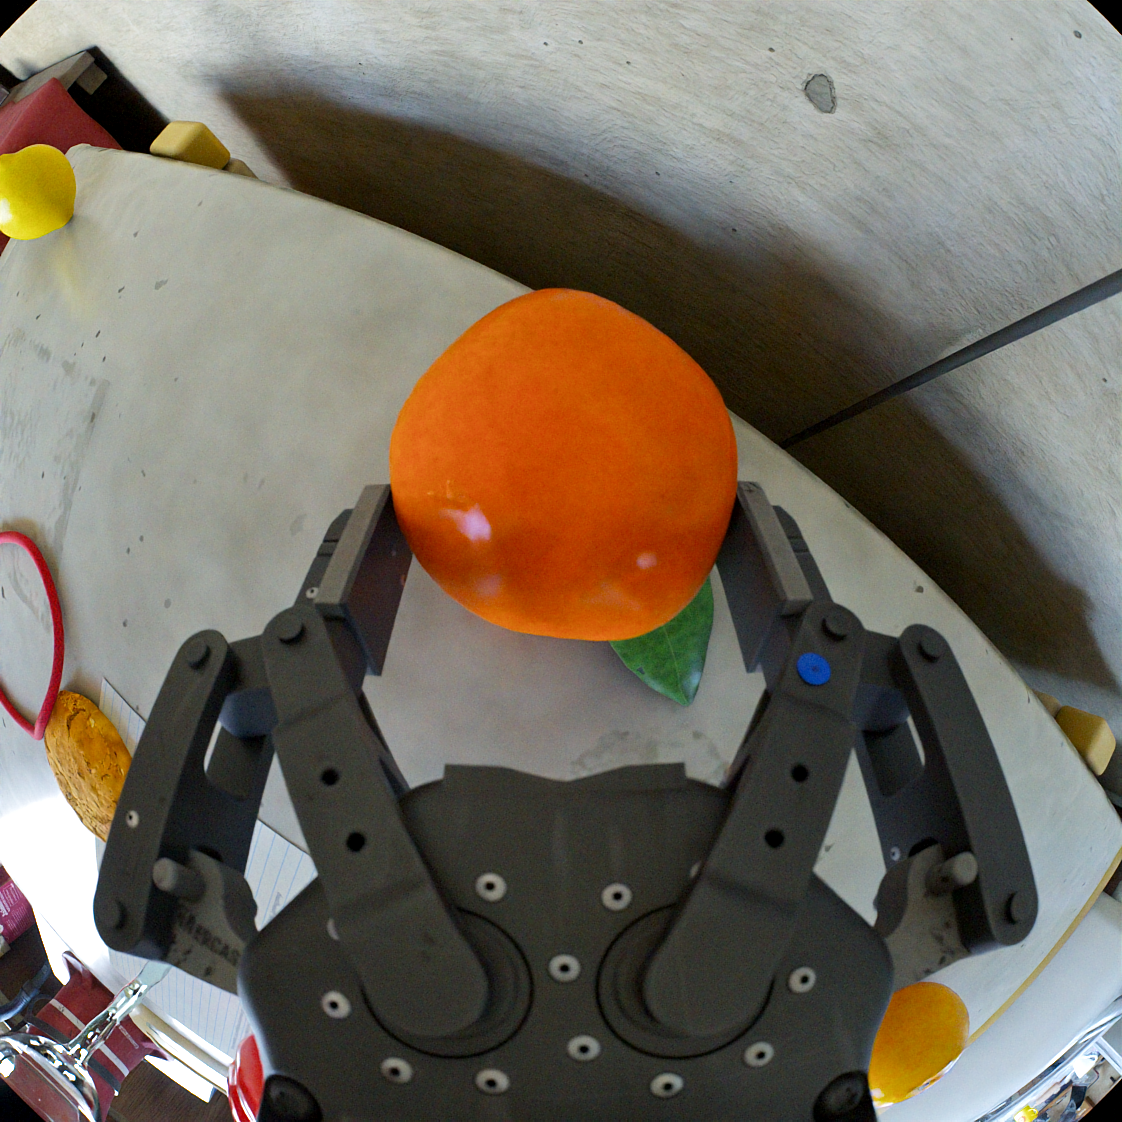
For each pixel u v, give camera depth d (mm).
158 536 148
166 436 147
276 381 146
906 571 146
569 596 86
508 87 173
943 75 59
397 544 107
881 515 400
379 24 137
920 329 180
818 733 55
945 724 58
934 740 57
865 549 146
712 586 147
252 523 147
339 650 79
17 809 157
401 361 146
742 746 79
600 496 80
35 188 94
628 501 80
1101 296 66
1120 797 288
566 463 79
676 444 81
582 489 80
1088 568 195
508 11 117
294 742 54
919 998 121
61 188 114
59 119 141
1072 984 128
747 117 131
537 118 191
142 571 149
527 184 261
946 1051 85
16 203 89
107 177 143
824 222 163
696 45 106
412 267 145
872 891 149
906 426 259
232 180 145
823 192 147
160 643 149
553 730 148
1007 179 76
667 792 57
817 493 146
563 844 52
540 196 269
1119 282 56
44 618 150
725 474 88
